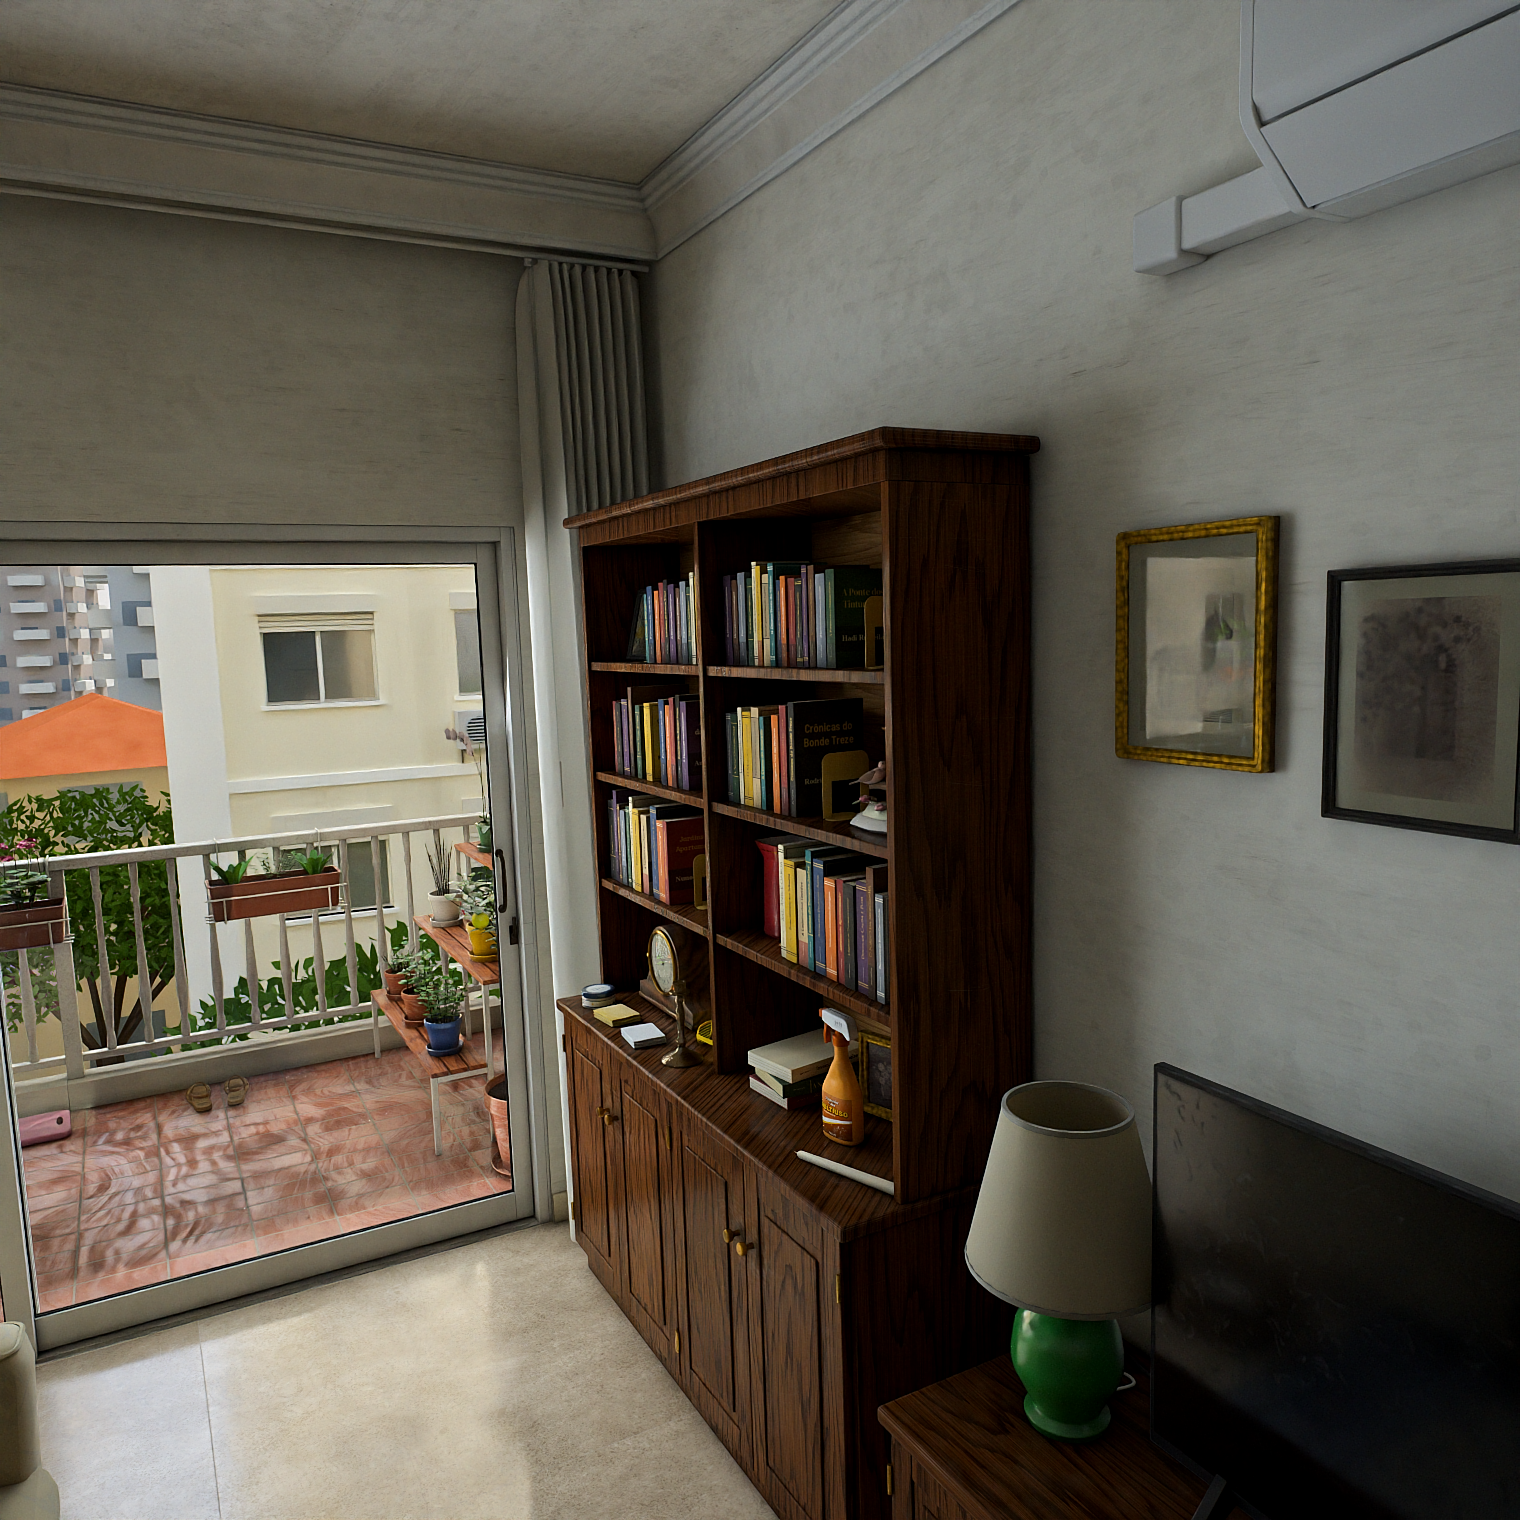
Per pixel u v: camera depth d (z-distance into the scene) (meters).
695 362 3.121
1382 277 1.450
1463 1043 1.443
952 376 2.192
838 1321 2.011
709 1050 2.798
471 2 2.192
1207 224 1.598
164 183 2.662
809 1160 2.191
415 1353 2.957
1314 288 1.532
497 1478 2.510
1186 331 1.716
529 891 3.467
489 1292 3.221
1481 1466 1.229
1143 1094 1.922
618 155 2.920
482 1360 2.920
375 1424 2.695
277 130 2.696
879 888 2.087
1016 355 2.036
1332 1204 1.360
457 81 2.502
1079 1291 1.624
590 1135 3.101
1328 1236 1.369
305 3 2.177
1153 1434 1.648
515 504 3.334
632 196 3.129
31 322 2.746
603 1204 3.055
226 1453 2.615
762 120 2.606
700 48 2.394
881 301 2.368
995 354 2.083
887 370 2.370
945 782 1.987
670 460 3.310
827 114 2.450
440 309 3.186
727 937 2.569
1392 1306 1.304
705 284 3.032
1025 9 1.946
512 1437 2.636
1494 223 1.330
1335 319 1.510
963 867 2.022
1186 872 1.803
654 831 2.937
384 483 3.158
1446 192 1.374
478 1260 3.387
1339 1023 1.592
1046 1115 1.851
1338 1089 1.602
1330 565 1.546
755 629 2.419
